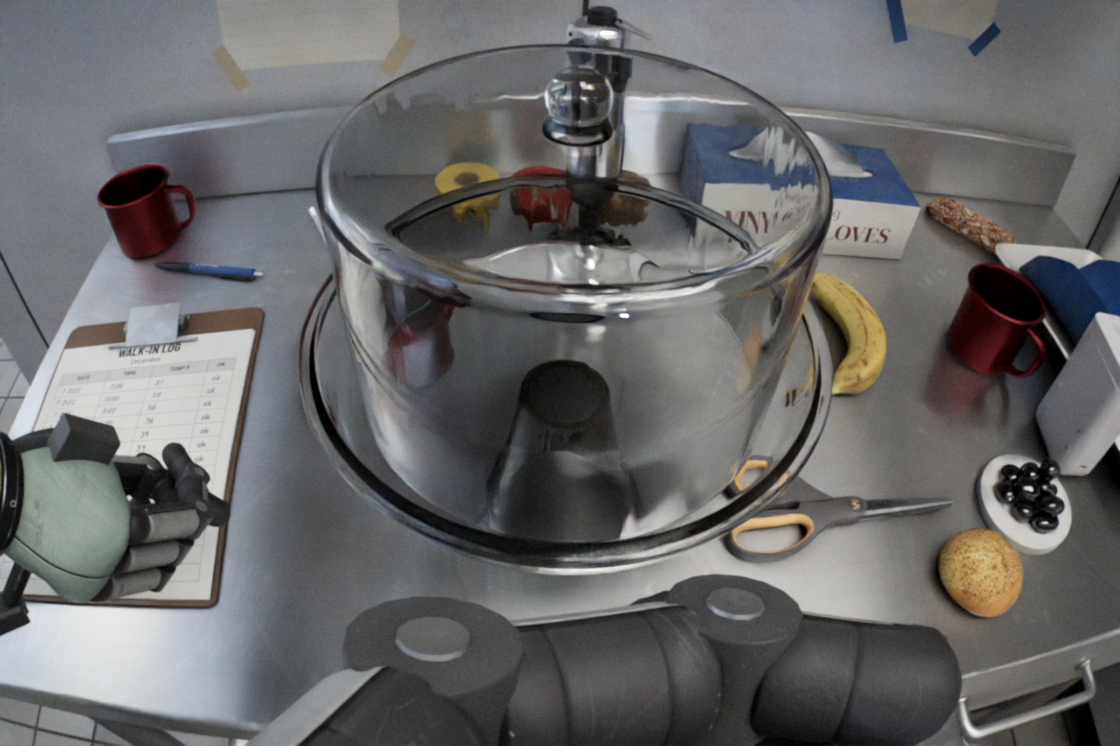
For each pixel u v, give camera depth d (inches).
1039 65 28.97
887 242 29.29
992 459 22.45
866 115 31.36
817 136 28.86
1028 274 28.74
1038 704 31.56
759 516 20.48
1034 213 33.82
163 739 27.42
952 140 31.58
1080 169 33.51
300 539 20.32
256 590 19.09
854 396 24.42
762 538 20.60
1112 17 26.23
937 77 30.07
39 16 24.95
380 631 2.65
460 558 20.12
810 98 31.28
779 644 2.83
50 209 32.85
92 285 28.18
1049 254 29.64
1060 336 26.72
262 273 28.08
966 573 18.26
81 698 16.17
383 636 2.62
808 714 2.76
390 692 2.24
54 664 16.72
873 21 28.16
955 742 37.97
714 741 2.92
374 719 2.09
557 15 28.26
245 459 22.20
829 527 20.81
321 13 27.20
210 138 30.15
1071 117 31.04
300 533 20.46
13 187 31.44
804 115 30.90
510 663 2.53
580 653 2.68
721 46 29.42
